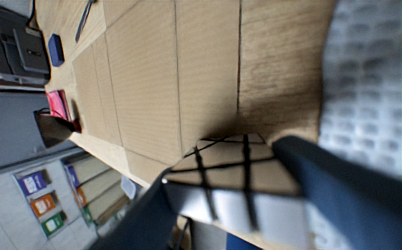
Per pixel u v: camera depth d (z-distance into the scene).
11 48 0.298
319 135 0.058
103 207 1.566
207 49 0.077
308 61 0.054
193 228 1.509
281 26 0.057
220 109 0.082
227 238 0.821
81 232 1.563
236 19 0.064
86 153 1.635
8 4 0.362
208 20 0.072
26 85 0.477
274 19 0.057
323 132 0.052
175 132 0.108
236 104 0.076
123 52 0.124
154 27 0.095
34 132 1.184
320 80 0.054
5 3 0.358
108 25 0.130
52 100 0.388
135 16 0.104
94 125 0.223
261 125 0.073
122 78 0.135
